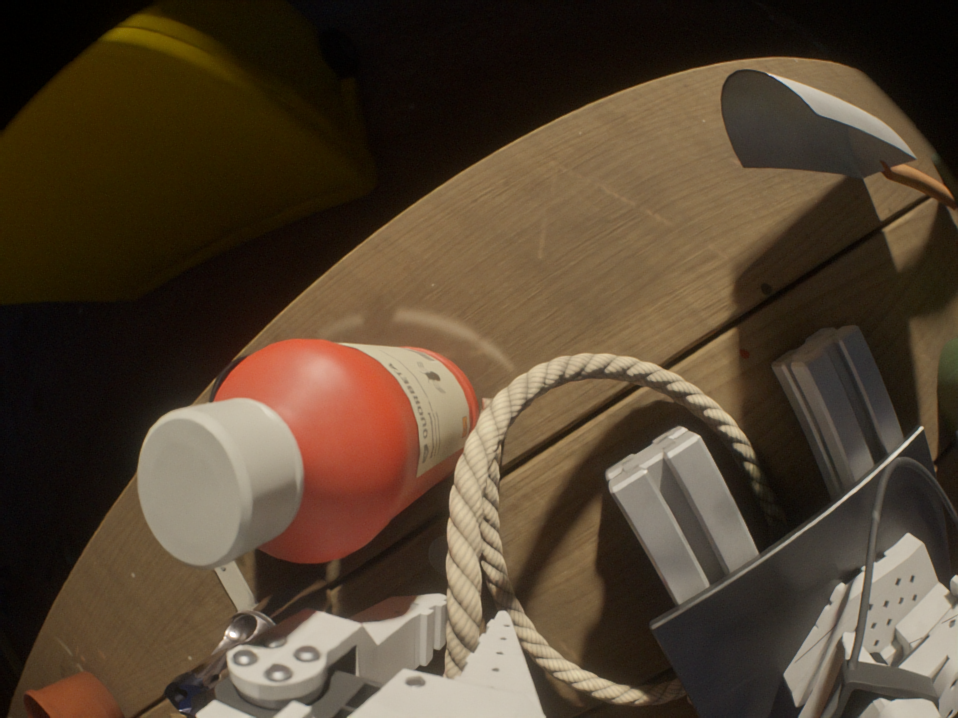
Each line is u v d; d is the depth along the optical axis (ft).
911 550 0.475
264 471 0.315
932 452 0.589
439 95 2.974
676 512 0.624
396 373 0.481
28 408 4.627
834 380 0.512
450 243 0.699
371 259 0.727
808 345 0.573
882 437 0.508
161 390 4.069
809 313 0.607
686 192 0.603
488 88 2.889
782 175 0.544
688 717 0.808
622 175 0.618
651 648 0.792
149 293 3.868
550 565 0.792
